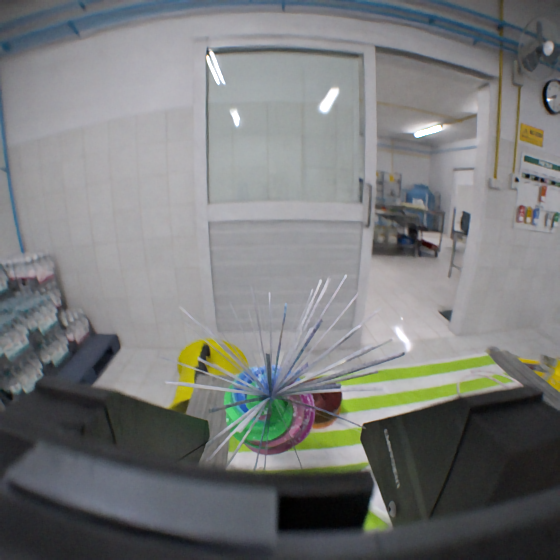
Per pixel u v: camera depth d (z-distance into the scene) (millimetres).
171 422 86
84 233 1594
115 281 1735
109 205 1539
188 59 1229
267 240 1640
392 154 7162
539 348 1695
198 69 1218
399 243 4637
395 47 1168
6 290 1274
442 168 6650
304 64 1274
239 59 1250
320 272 1727
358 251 1683
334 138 1456
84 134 1345
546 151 1432
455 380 414
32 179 1411
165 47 1184
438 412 60
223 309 1798
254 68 1277
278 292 1764
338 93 1347
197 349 1273
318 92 1345
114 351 1784
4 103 1180
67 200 1497
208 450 311
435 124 4683
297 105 1375
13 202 1405
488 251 1746
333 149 1454
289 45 1183
